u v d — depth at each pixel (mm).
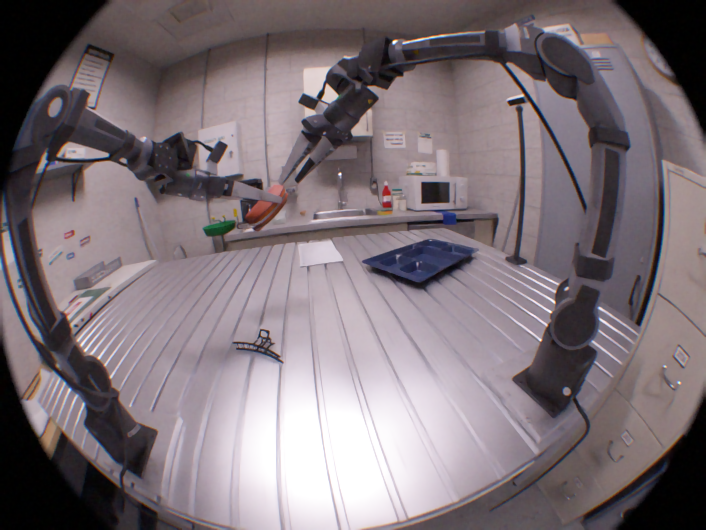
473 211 1758
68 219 543
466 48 184
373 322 470
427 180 1654
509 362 303
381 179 2061
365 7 1125
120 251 1162
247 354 379
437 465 195
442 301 528
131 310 501
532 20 584
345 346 421
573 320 178
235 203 1884
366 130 1619
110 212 1018
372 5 1094
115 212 1081
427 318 473
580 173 581
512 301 494
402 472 185
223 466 174
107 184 936
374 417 261
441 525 492
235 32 1153
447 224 1633
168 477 123
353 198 2075
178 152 316
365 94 319
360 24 1409
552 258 807
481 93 1510
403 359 363
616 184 121
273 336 433
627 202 391
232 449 201
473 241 989
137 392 241
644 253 341
